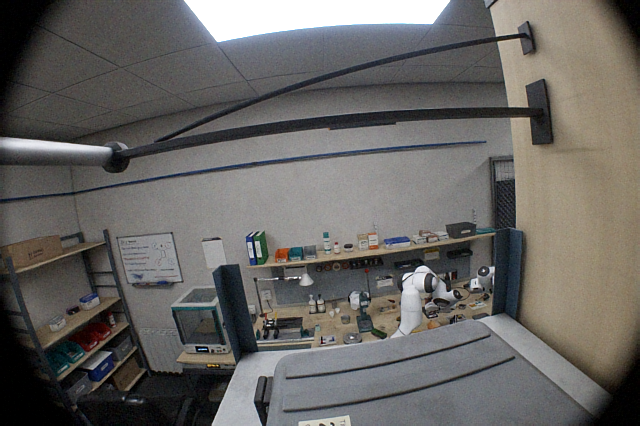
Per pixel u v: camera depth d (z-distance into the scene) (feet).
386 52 5.027
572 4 0.733
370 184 7.447
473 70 6.170
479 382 0.573
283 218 7.459
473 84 7.239
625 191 0.689
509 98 1.299
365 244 7.076
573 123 0.897
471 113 1.028
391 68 5.966
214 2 2.730
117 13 2.405
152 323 7.678
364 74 6.278
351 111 7.217
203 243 7.431
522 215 1.330
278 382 0.692
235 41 3.883
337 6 3.241
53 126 5.324
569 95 0.887
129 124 6.980
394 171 7.433
